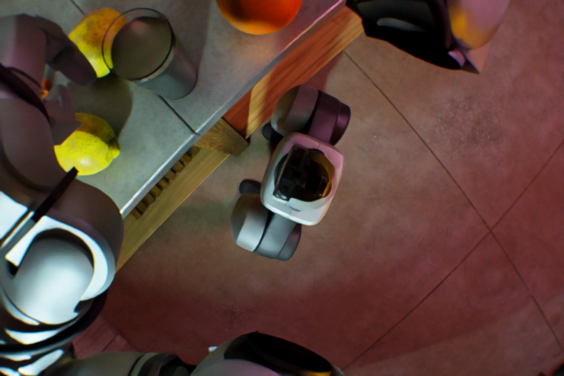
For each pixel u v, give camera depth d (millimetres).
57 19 377
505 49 1213
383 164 1265
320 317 1331
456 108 1243
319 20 387
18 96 147
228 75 392
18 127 131
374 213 1285
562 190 1288
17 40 148
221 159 1056
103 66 345
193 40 386
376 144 1256
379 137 1253
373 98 1236
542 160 1271
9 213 121
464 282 1326
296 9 323
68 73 233
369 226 1291
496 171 1274
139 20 270
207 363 167
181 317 1323
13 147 123
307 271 1307
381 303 1328
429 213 1289
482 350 1370
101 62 338
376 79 1227
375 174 1269
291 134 499
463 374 1383
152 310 1319
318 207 464
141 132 398
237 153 1172
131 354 195
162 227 1280
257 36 387
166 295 1312
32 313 144
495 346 1370
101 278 156
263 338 210
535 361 1392
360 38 1208
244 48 388
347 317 1333
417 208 1286
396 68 1223
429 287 1325
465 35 136
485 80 1229
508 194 1286
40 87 158
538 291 1343
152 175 404
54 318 151
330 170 458
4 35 146
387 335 1346
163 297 1313
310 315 1329
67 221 138
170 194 1066
